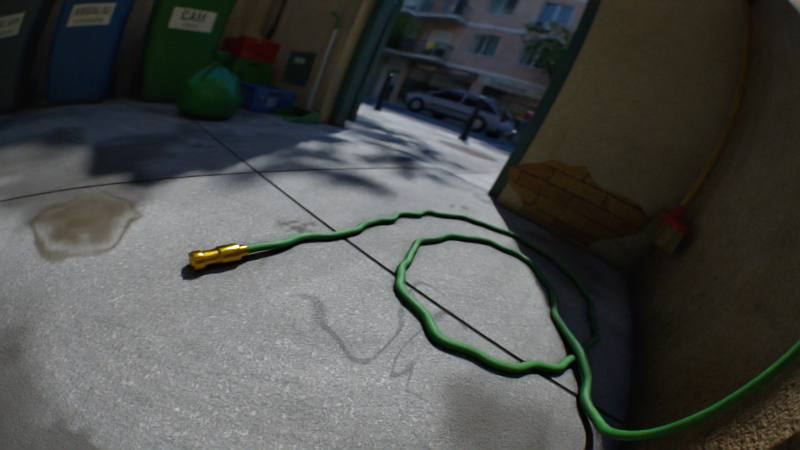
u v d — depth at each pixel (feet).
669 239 1.929
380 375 1.030
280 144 3.611
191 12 3.436
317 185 2.650
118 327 0.796
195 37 3.900
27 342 0.486
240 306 1.141
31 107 2.497
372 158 4.222
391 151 5.135
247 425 0.679
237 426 0.663
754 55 0.980
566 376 1.225
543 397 1.070
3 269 0.629
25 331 0.514
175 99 4.600
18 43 1.219
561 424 0.921
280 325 1.122
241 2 5.317
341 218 2.183
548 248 2.916
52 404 0.365
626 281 2.741
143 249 1.214
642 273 2.530
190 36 3.818
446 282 1.789
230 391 0.773
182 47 3.884
